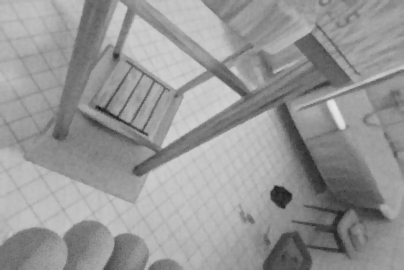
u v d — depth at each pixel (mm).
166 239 1360
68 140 1037
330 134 1765
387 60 336
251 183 1848
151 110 1131
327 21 312
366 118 2138
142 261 84
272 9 173
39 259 50
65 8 1329
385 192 2115
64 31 1297
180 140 819
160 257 1318
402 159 2150
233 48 2096
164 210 1393
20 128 1087
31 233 53
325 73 386
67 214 1116
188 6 1892
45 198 1082
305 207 2173
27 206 1039
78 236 70
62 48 1273
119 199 1263
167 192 1429
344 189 1922
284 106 2350
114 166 1124
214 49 1955
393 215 1828
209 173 1639
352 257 1665
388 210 1796
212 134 689
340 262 1812
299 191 2175
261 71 2258
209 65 541
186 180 1523
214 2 182
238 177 1784
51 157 987
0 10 1147
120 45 1110
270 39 202
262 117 2110
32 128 1113
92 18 456
